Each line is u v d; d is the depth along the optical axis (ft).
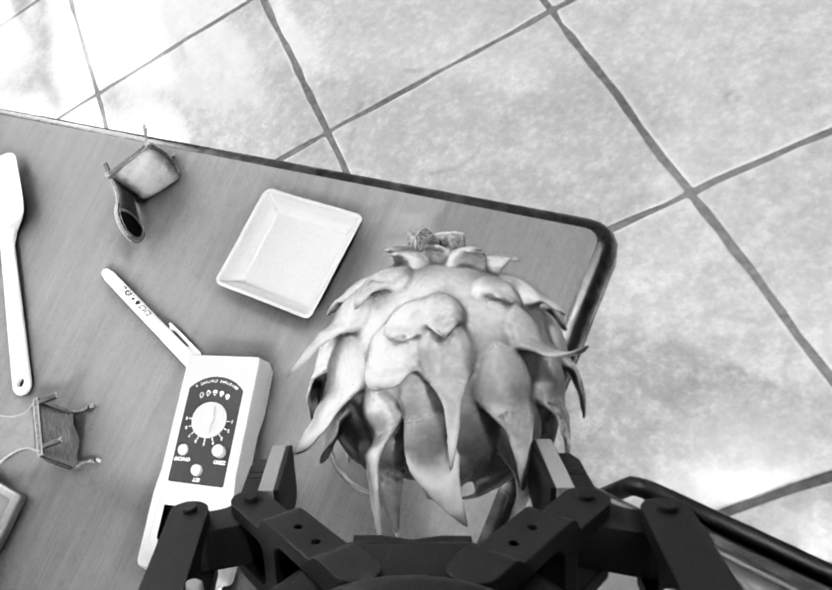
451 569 0.557
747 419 3.330
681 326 3.569
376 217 1.793
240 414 1.654
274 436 1.718
